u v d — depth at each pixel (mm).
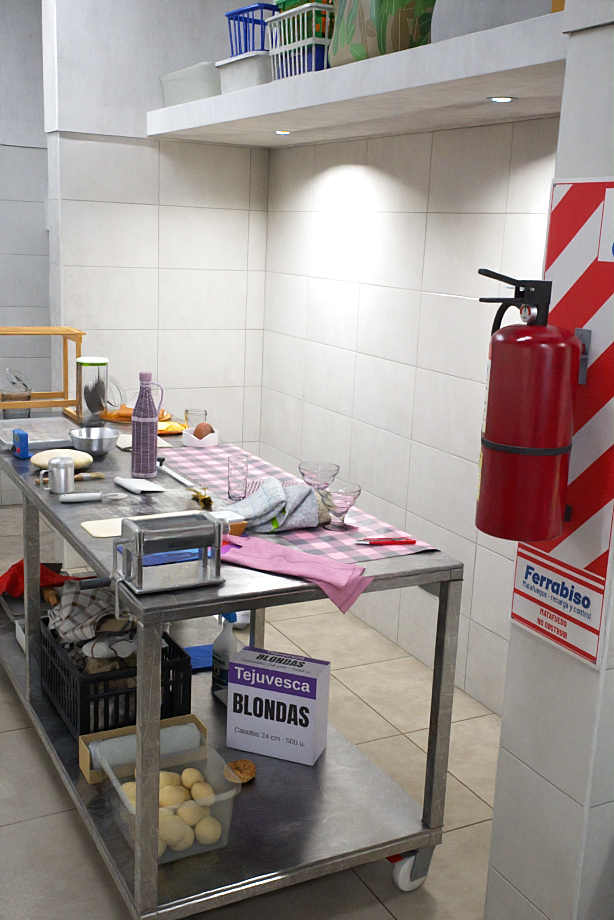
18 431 3191
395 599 4049
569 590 1913
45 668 3103
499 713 3497
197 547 2120
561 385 1731
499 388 1758
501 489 1783
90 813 2509
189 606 2054
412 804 2610
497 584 3457
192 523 2120
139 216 4560
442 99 2850
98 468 3114
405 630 3998
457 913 2479
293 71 3317
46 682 3108
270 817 2524
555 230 1881
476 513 1855
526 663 2046
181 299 4739
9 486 5770
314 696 2725
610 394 1785
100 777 2646
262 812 2544
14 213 5454
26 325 5614
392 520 4028
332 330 4357
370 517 2687
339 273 4271
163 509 2699
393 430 3977
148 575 2148
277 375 4866
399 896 2531
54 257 4531
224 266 4803
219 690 3174
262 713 2790
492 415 1780
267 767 2755
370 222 4025
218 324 4854
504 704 2119
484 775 3114
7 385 5638
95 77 4330
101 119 4380
